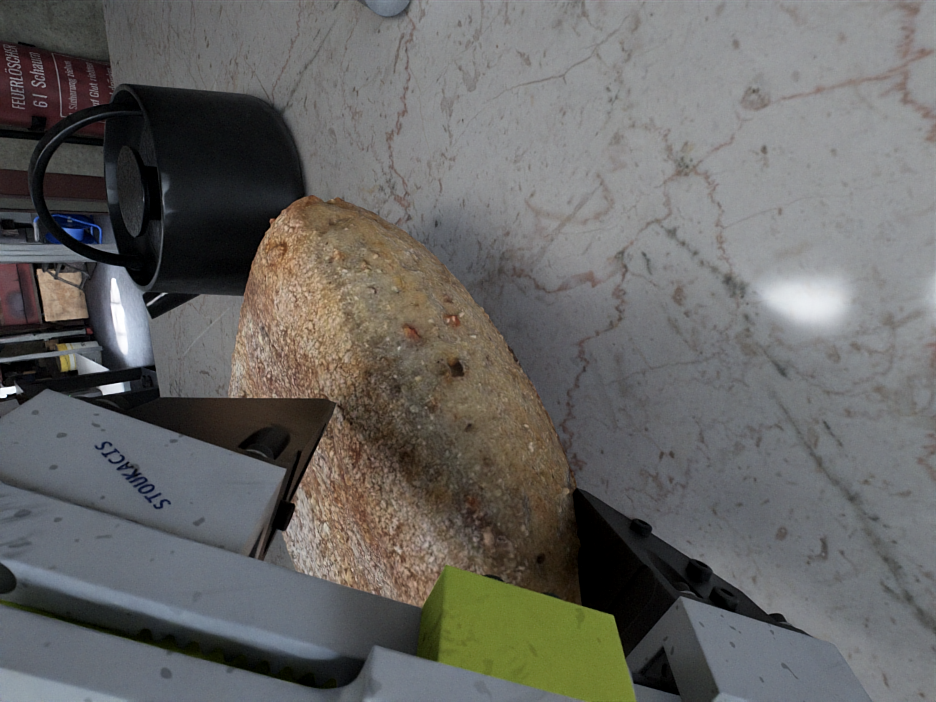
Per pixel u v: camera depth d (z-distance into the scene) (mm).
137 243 392
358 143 312
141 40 545
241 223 331
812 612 177
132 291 3804
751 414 181
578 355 227
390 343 159
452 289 185
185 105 315
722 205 177
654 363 203
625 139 198
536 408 178
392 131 289
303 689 60
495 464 148
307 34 331
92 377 2991
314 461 182
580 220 216
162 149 295
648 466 212
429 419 149
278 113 371
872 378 156
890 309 150
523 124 228
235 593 66
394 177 294
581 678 65
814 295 163
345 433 157
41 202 306
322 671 67
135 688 54
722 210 178
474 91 244
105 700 52
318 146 342
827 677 101
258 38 375
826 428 166
